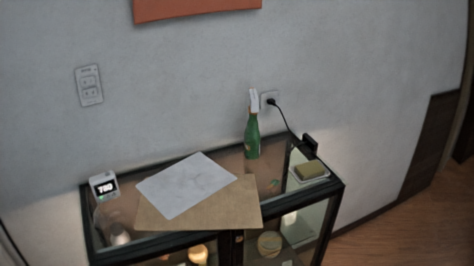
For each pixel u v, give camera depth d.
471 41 1.616
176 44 0.915
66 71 0.805
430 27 1.348
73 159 0.957
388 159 1.766
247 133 1.065
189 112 1.058
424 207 2.132
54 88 0.812
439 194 2.234
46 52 0.744
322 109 1.310
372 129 1.538
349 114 1.400
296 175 1.042
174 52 0.926
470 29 1.573
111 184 0.911
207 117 1.098
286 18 1.016
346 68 1.247
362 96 1.376
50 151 0.904
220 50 0.985
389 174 1.868
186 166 1.077
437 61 1.518
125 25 0.817
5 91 0.726
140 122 1.000
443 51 1.503
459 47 1.575
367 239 1.936
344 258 1.827
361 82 1.327
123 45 0.846
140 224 0.868
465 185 2.296
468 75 1.772
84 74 0.830
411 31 1.300
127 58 0.872
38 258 1.085
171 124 1.053
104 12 0.769
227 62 1.018
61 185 0.982
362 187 1.790
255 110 0.998
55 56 0.765
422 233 1.930
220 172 1.054
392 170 1.861
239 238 0.924
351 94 1.338
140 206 0.924
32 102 0.796
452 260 1.686
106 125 0.952
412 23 1.275
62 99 0.842
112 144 0.995
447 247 1.790
